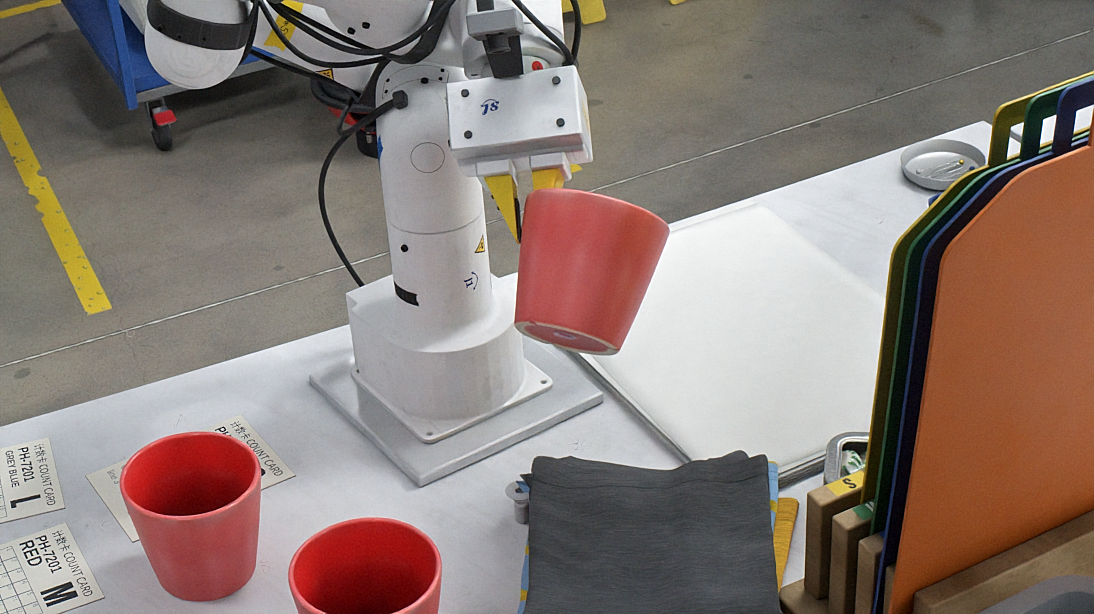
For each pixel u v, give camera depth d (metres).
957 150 1.715
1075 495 1.091
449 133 1.312
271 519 1.422
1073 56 3.653
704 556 1.231
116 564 1.404
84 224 3.776
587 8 4.216
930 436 1.009
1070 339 1.013
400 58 1.418
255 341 3.267
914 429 1.049
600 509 1.301
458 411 1.463
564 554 1.268
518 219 1.293
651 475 1.336
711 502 1.282
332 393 1.543
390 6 1.348
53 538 1.445
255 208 3.712
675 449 1.391
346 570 1.264
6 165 4.087
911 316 1.046
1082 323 1.010
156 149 4.031
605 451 1.421
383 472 1.451
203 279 3.495
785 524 1.267
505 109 1.302
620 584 1.229
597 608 1.204
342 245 3.519
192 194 3.813
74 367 3.292
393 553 1.255
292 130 4.000
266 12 1.448
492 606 1.284
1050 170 0.938
